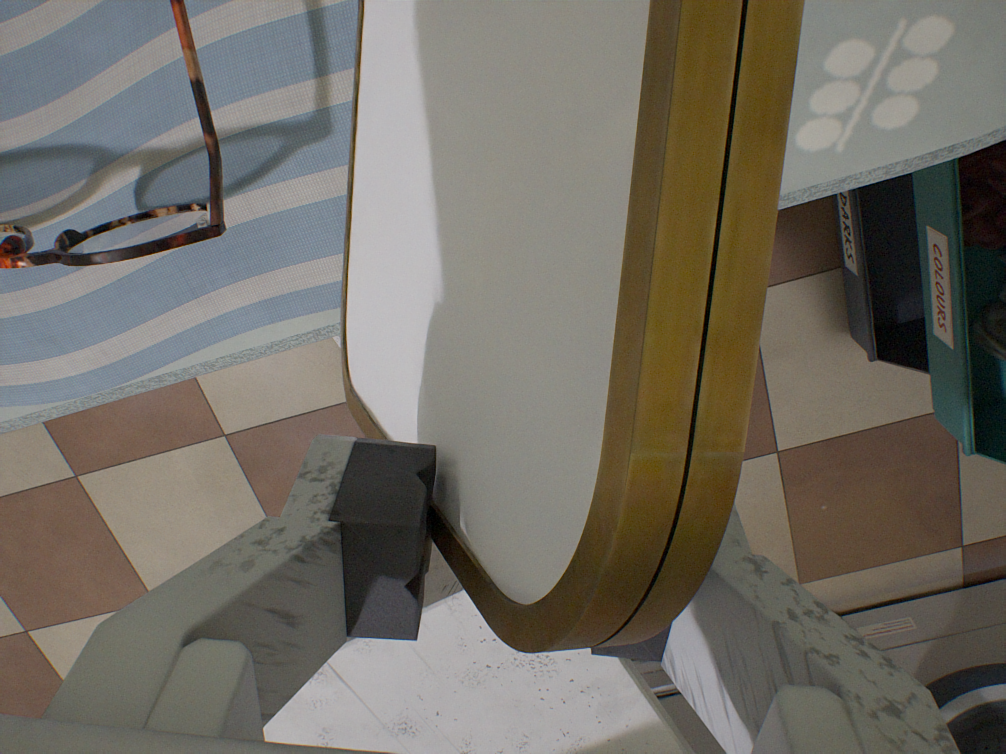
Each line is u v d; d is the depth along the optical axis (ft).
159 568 4.843
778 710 0.202
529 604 0.214
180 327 1.007
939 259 2.788
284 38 0.857
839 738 0.195
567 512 0.199
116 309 0.998
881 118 0.879
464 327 0.290
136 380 1.045
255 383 4.268
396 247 0.413
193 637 0.214
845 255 3.772
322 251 0.959
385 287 0.439
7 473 4.564
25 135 0.907
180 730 0.186
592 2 0.193
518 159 0.240
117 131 0.903
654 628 0.199
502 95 0.256
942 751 0.193
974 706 3.924
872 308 3.960
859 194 3.713
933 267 2.855
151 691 0.194
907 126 0.882
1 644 5.166
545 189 0.219
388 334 0.427
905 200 3.719
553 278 0.212
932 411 4.249
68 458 4.508
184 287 0.983
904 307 3.953
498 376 0.252
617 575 0.175
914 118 0.878
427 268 0.347
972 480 4.435
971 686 3.960
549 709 1.233
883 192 3.705
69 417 4.388
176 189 0.932
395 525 0.261
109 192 0.935
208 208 0.806
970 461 4.381
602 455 0.175
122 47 0.863
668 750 1.269
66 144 0.911
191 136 0.905
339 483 0.278
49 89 0.884
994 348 3.017
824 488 4.479
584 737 1.259
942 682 4.022
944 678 4.045
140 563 4.829
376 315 0.463
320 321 1.002
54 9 0.847
